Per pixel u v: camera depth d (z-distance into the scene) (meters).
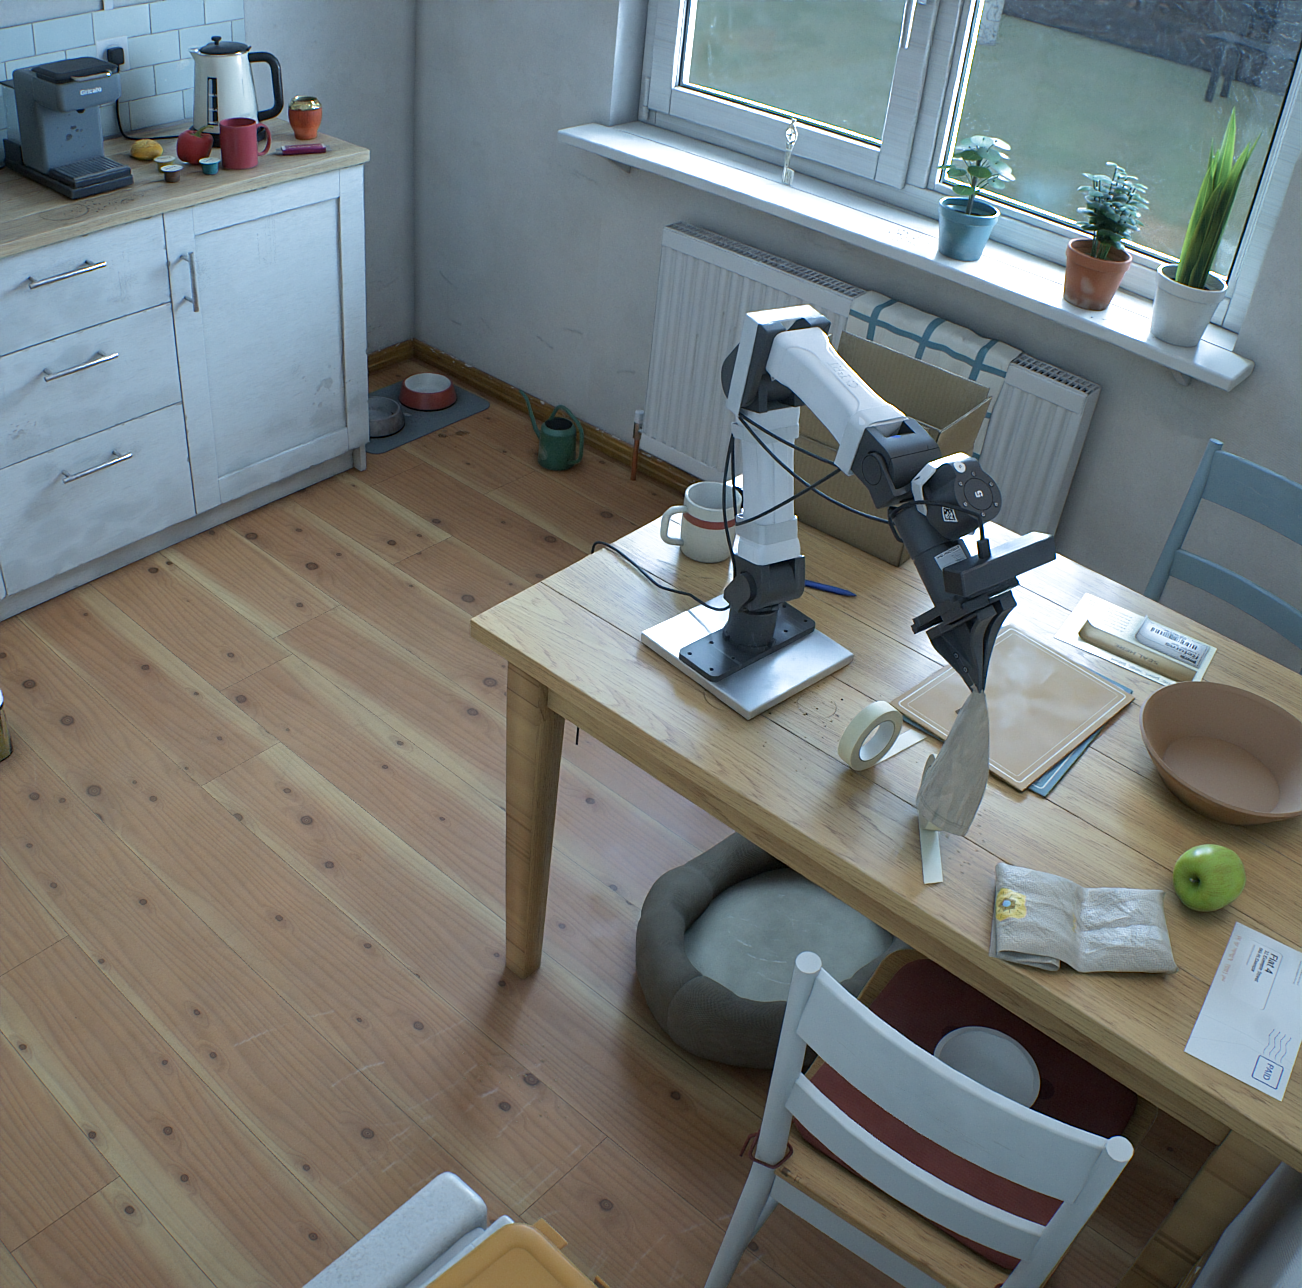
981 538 1.246
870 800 1.538
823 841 1.478
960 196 2.713
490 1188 1.884
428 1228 0.965
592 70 3.079
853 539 1.967
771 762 1.577
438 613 2.986
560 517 3.350
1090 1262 1.847
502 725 2.702
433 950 2.228
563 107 3.193
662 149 3.001
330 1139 1.923
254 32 3.050
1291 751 1.615
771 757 1.584
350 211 2.970
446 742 2.647
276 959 2.181
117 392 2.728
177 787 2.479
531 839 1.971
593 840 2.466
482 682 2.805
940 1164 1.439
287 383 3.095
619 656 1.715
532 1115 1.989
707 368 3.137
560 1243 0.893
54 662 2.738
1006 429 2.653
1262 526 2.461
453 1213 0.977
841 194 2.845
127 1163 1.851
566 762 2.630
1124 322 2.402
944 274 2.552
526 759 1.875
